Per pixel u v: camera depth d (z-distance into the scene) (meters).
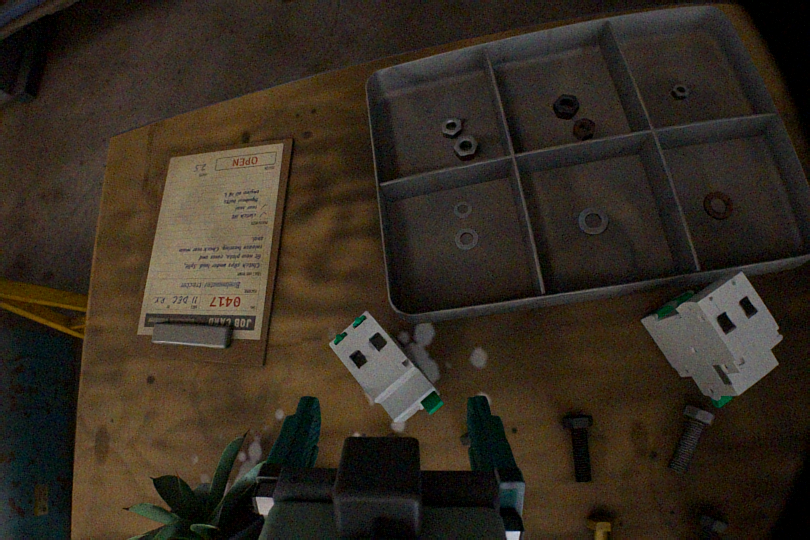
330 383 0.384
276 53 1.653
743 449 0.274
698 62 0.345
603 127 0.360
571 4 1.323
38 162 1.970
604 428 0.310
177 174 0.496
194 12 1.884
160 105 1.784
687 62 0.349
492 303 0.320
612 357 0.320
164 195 0.494
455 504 0.170
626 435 0.304
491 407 0.339
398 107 0.428
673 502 0.282
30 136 2.053
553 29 0.359
